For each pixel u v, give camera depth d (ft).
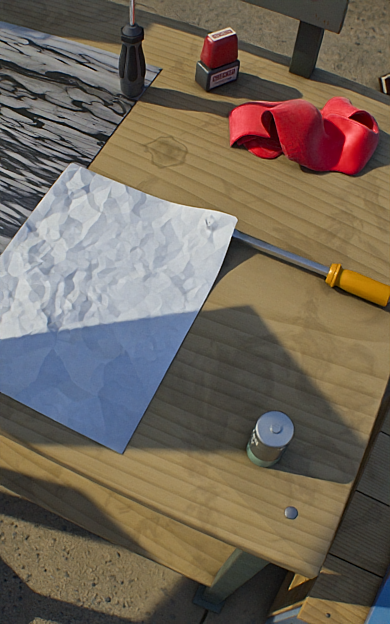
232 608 4.167
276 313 2.230
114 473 1.934
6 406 2.009
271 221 2.414
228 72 2.691
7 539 4.283
